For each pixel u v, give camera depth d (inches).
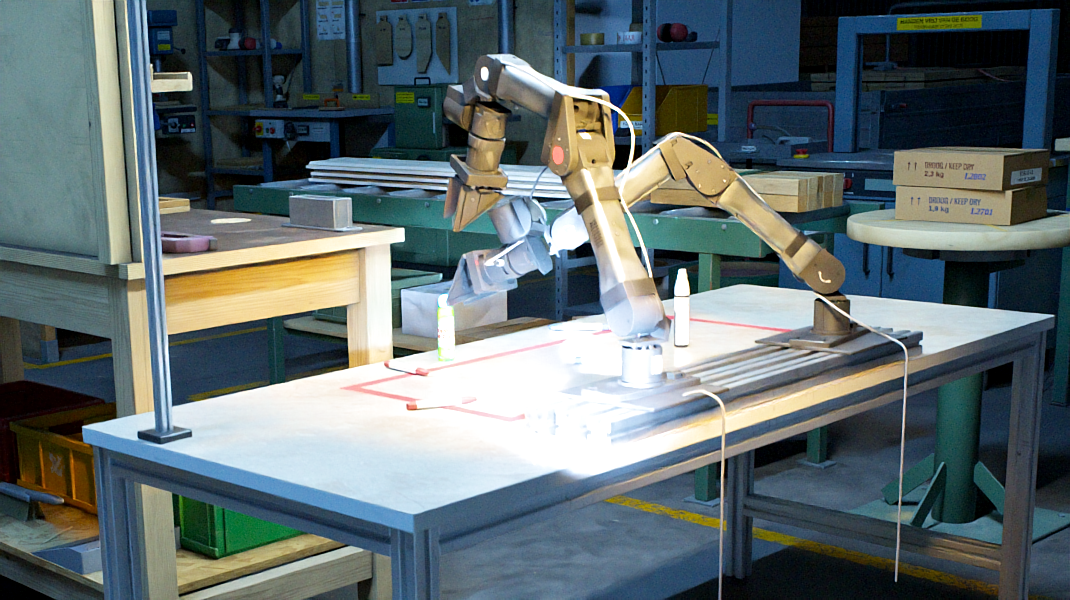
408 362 114.16
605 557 158.57
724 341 118.23
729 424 95.17
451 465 86.02
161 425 93.46
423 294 213.15
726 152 261.61
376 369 112.06
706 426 93.52
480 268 109.32
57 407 158.37
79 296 119.69
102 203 113.08
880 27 238.83
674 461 93.17
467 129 104.64
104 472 97.47
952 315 125.91
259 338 284.22
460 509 79.58
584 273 350.02
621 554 159.34
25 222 125.47
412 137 350.87
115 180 112.79
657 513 172.60
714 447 95.84
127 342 115.64
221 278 120.89
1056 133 374.33
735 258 171.95
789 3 402.84
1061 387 214.58
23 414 155.76
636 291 92.99
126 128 112.44
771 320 126.23
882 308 130.05
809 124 334.92
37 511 145.07
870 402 107.30
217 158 427.79
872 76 371.42
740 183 105.12
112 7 110.41
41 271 123.22
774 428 100.18
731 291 141.03
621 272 93.10
